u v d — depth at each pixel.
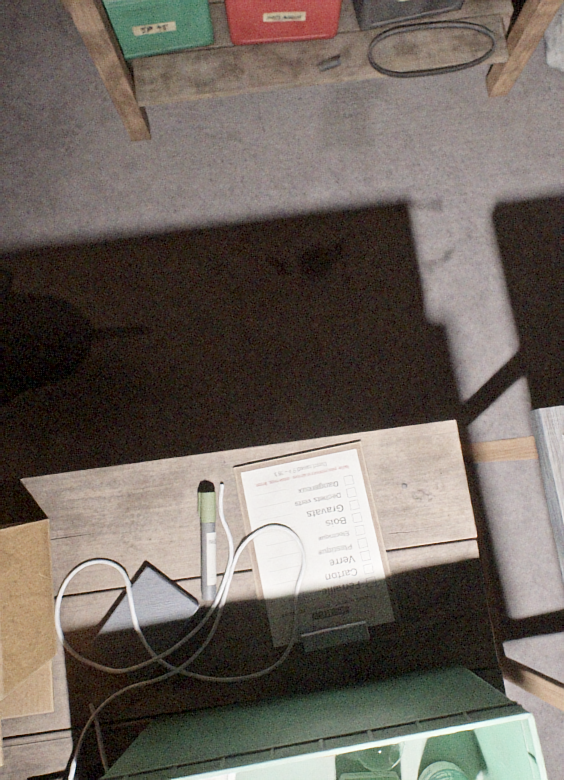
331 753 0.469
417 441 0.680
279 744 0.492
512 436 1.477
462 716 0.488
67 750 0.624
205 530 0.646
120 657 0.628
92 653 0.640
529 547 1.430
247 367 1.509
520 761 0.508
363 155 1.611
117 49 1.310
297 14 1.394
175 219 1.580
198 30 1.427
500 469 1.463
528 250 1.562
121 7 1.315
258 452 0.678
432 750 0.620
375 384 1.500
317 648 0.629
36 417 1.488
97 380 1.503
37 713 0.621
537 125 1.626
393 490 0.670
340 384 1.501
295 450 0.678
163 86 1.471
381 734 0.480
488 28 1.497
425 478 0.672
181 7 1.348
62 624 0.646
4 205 1.589
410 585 0.652
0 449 1.474
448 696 0.540
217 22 1.502
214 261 1.559
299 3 1.362
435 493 0.669
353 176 1.600
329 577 0.649
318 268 1.555
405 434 0.681
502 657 1.197
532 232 1.571
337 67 1.479
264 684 0.635
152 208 1.586
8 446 1.476
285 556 0.653
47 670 0.630
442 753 0.619
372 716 0.523
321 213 1.582
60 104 1.641
